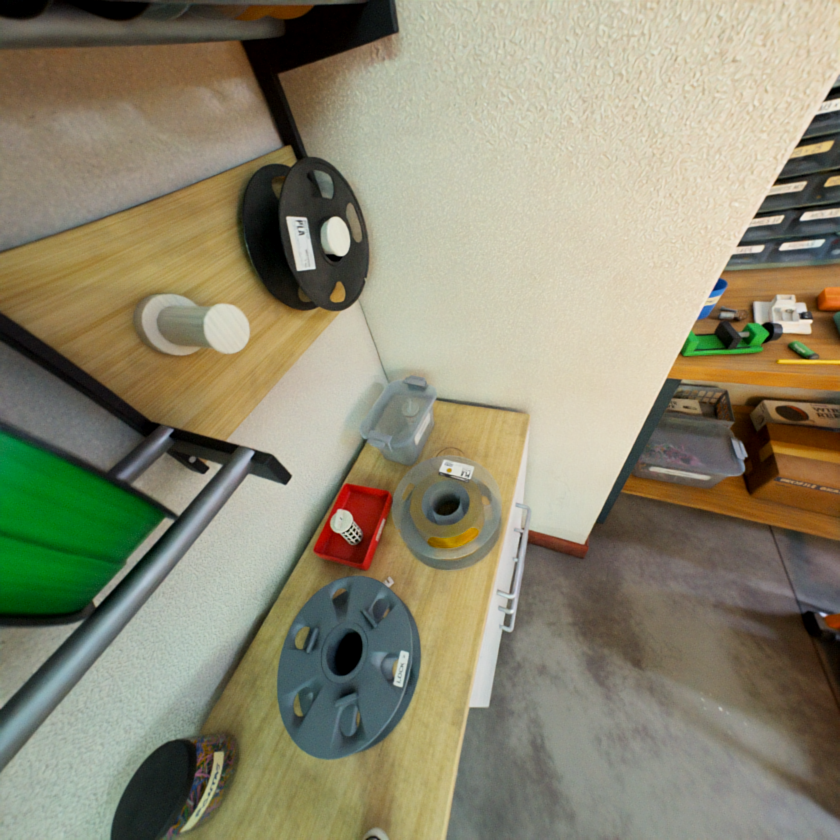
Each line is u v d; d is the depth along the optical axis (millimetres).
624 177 411
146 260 344
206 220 392
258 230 431
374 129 471
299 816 417
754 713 958
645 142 384
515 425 746
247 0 242
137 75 342
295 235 412
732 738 936
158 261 354
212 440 314
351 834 399
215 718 496
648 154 390
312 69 450
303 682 446
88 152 316
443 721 440
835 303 697
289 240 405
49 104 295
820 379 619
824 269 801
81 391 318
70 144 306
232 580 529
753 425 1305
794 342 657
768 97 339
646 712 986
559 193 446
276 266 465
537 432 837
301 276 432
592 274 507
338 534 649
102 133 323
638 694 1011
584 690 1036
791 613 1077
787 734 929
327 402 685
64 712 369
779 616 1076
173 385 385
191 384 403
